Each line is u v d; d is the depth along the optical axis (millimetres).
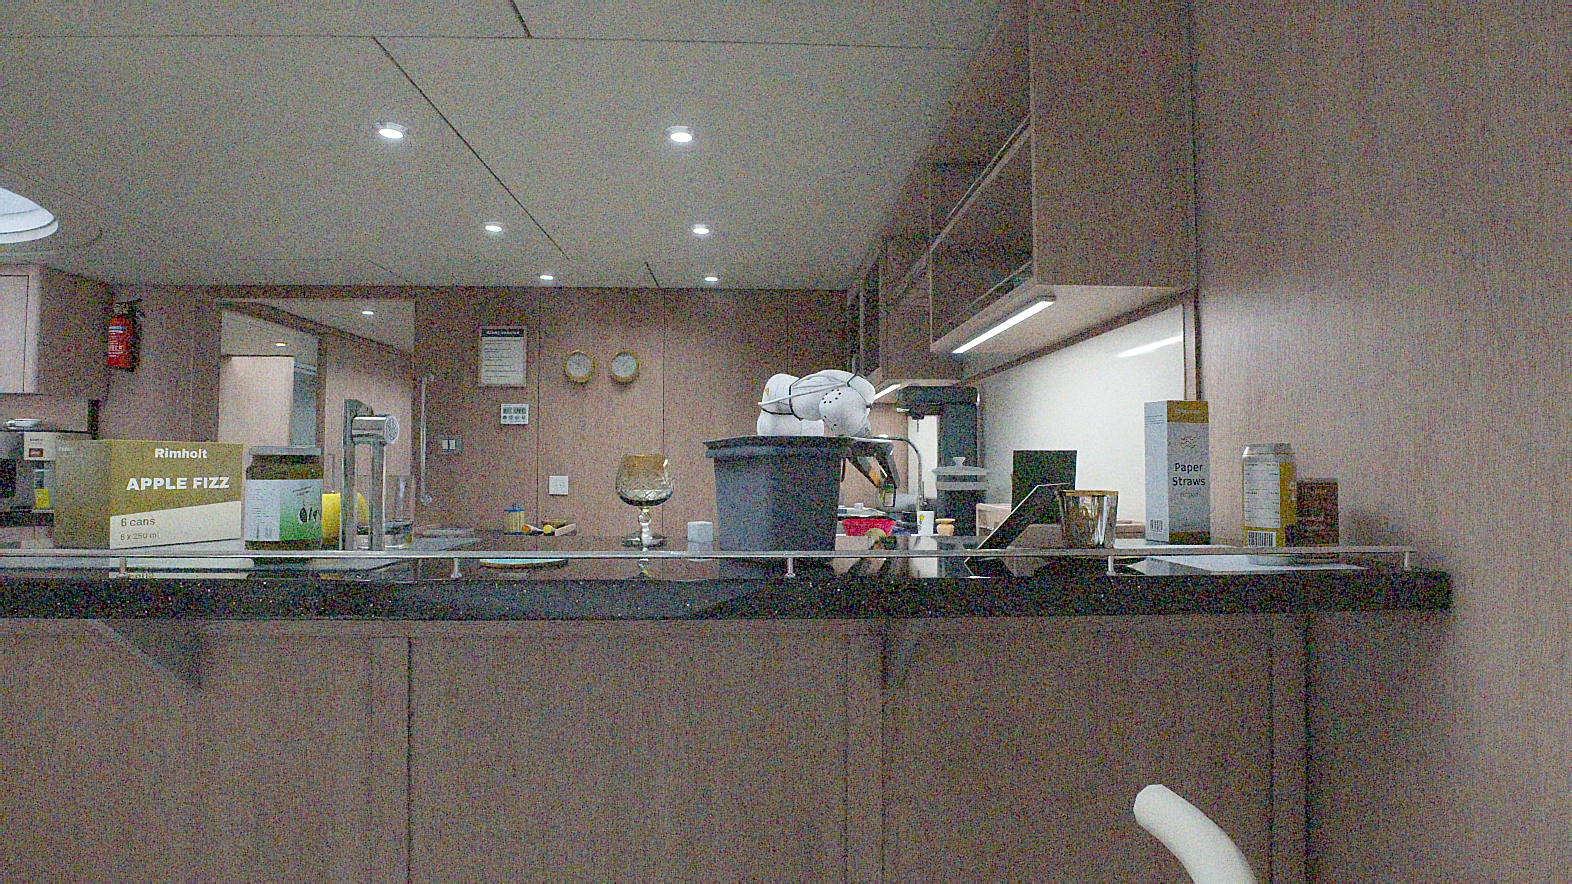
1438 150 789
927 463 3118
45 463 3164
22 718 903
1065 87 1238
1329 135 946
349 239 2727
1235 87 1134
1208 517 1102
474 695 931
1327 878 939
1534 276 688
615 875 931
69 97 1633
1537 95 682
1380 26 862
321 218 2489
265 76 1565
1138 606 756
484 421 3437
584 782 933
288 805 915
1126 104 1242
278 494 798
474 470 3427
